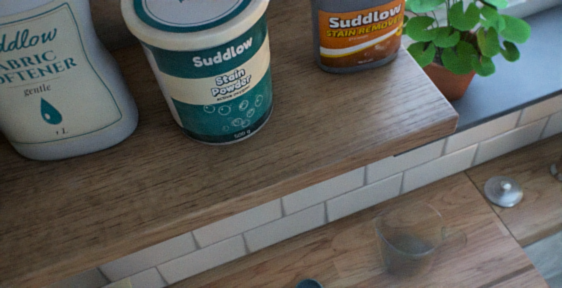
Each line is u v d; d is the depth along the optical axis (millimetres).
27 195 465
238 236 928
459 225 986
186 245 889
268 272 964
